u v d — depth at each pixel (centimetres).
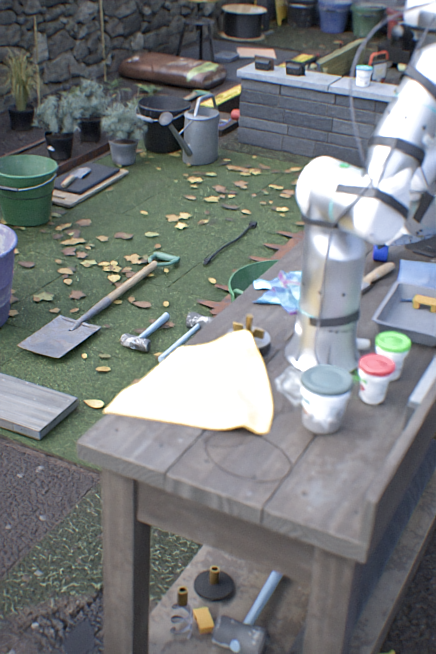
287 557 166.7
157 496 175.2
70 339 361.0
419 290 226.2
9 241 372.3
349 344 196.0
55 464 298.9
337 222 180.5
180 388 188.7
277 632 213.3
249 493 161.2
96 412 322.5
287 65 558.3
